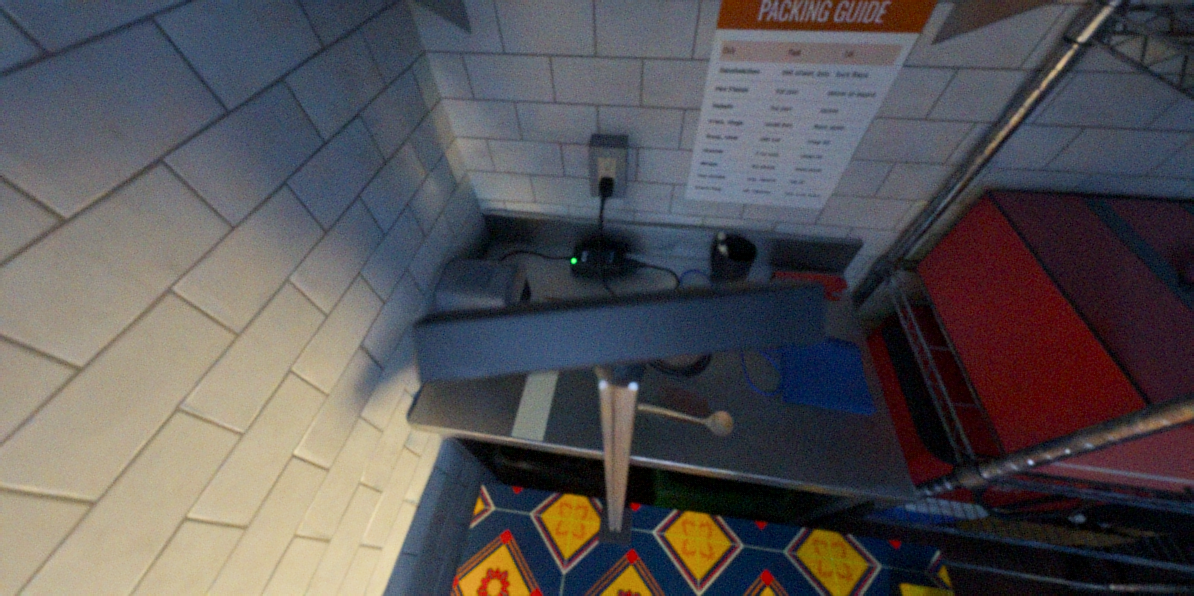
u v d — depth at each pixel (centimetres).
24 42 24.3
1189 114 55.5
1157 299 49.6
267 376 42.6
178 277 33.6
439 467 84.1
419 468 76.0
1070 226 58.3
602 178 73.2
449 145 75.3
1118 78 53.4
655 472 93.5
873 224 78.5
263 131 39.5
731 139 68.7
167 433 33.9
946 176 68.2
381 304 60.1
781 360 73.8
